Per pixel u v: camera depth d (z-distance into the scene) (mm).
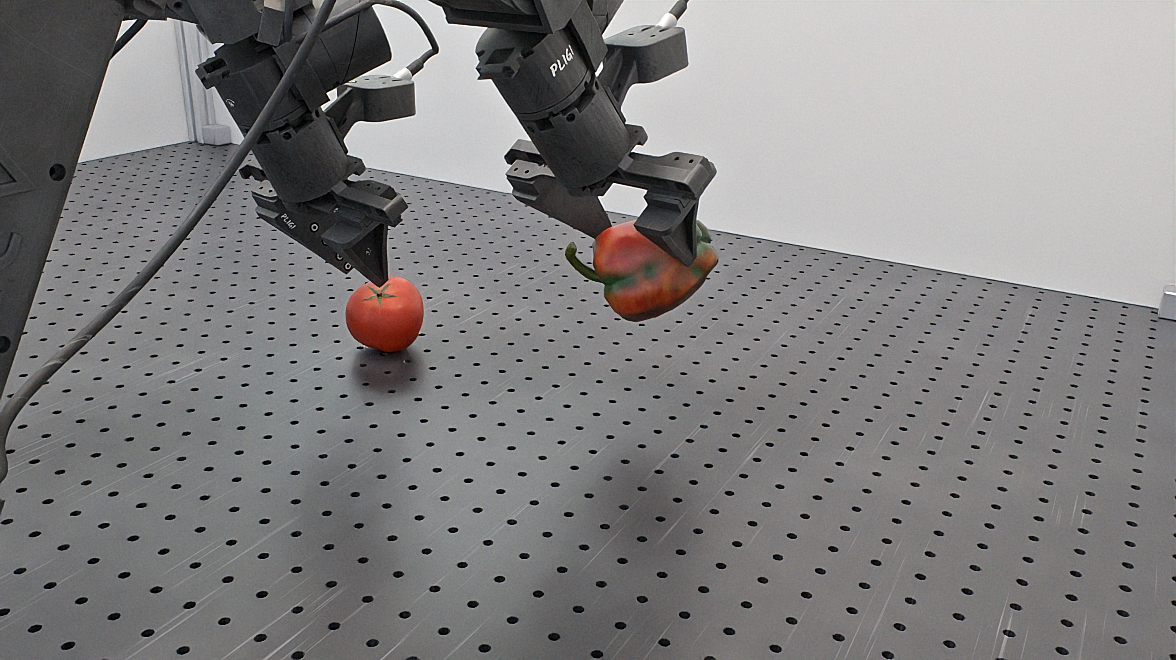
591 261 1077
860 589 560
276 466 663
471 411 744
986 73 1002
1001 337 913
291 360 818
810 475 674
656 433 728
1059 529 624
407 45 1332
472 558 575
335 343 852
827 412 761
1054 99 980
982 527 622
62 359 416
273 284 980
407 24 1321
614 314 935
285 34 648
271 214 766
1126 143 963
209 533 591
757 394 786
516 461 678
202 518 605
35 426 704
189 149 1501
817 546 597
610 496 641
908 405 777
